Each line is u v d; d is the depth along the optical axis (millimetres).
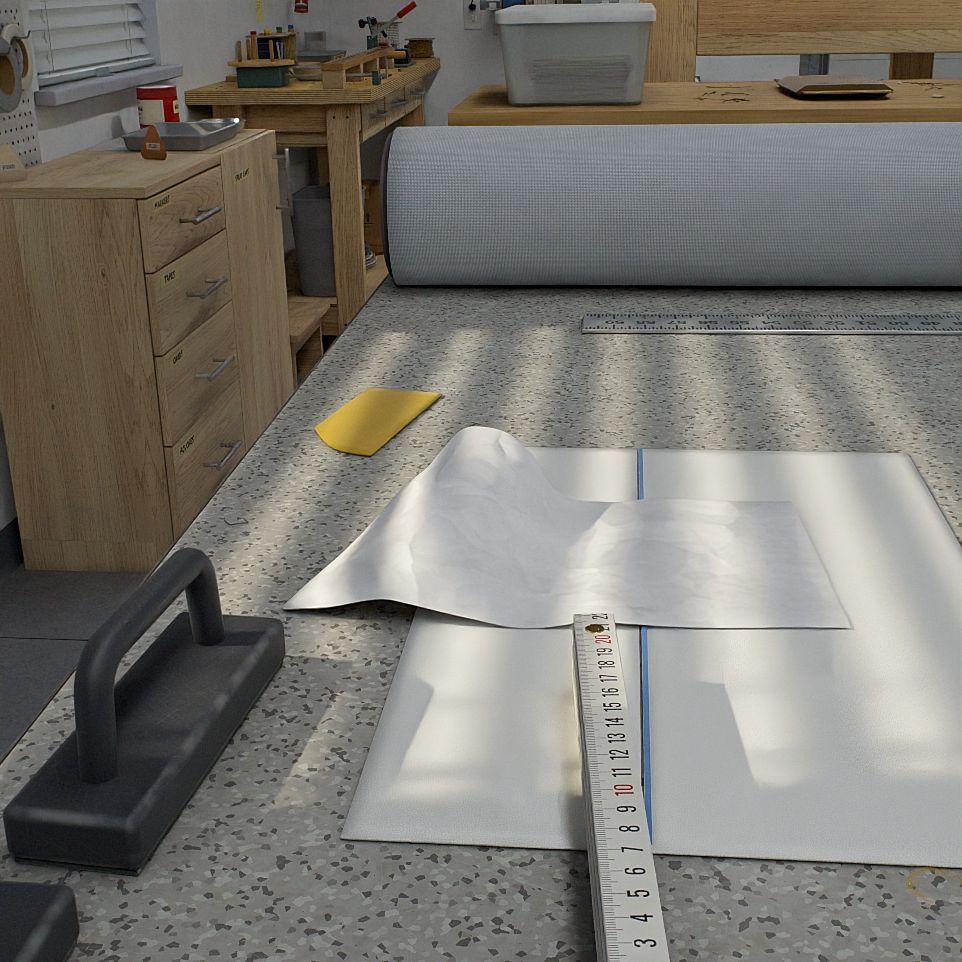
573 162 1177
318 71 4139
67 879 437
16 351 2658
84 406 2685
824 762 490
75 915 400
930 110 1653
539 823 458
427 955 400
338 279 4082
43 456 2734
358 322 1132
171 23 3755
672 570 640
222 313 3017
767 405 896
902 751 496
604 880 377
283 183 5012
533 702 534
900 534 685
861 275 1184
